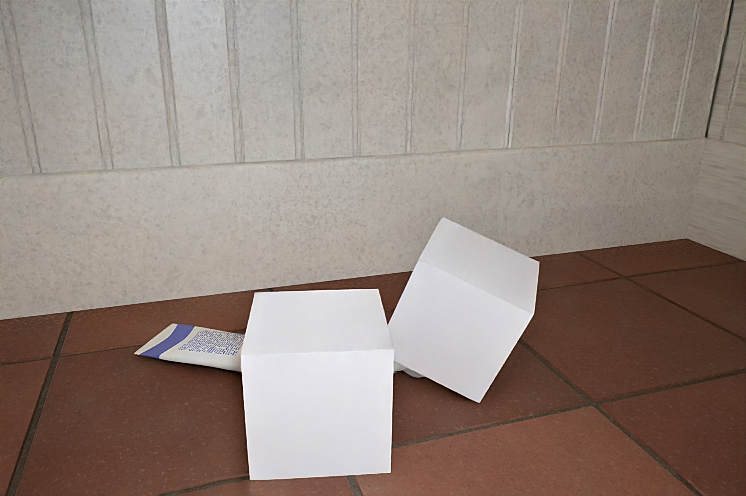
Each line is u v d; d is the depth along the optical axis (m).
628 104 0.754
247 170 0.611
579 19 0.694
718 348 0.541
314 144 0.641
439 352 0.449
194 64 0.577
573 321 0.590
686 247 0.804
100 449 0.402
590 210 0.770
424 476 0.380
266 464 0.372
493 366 0.440
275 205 0.633
